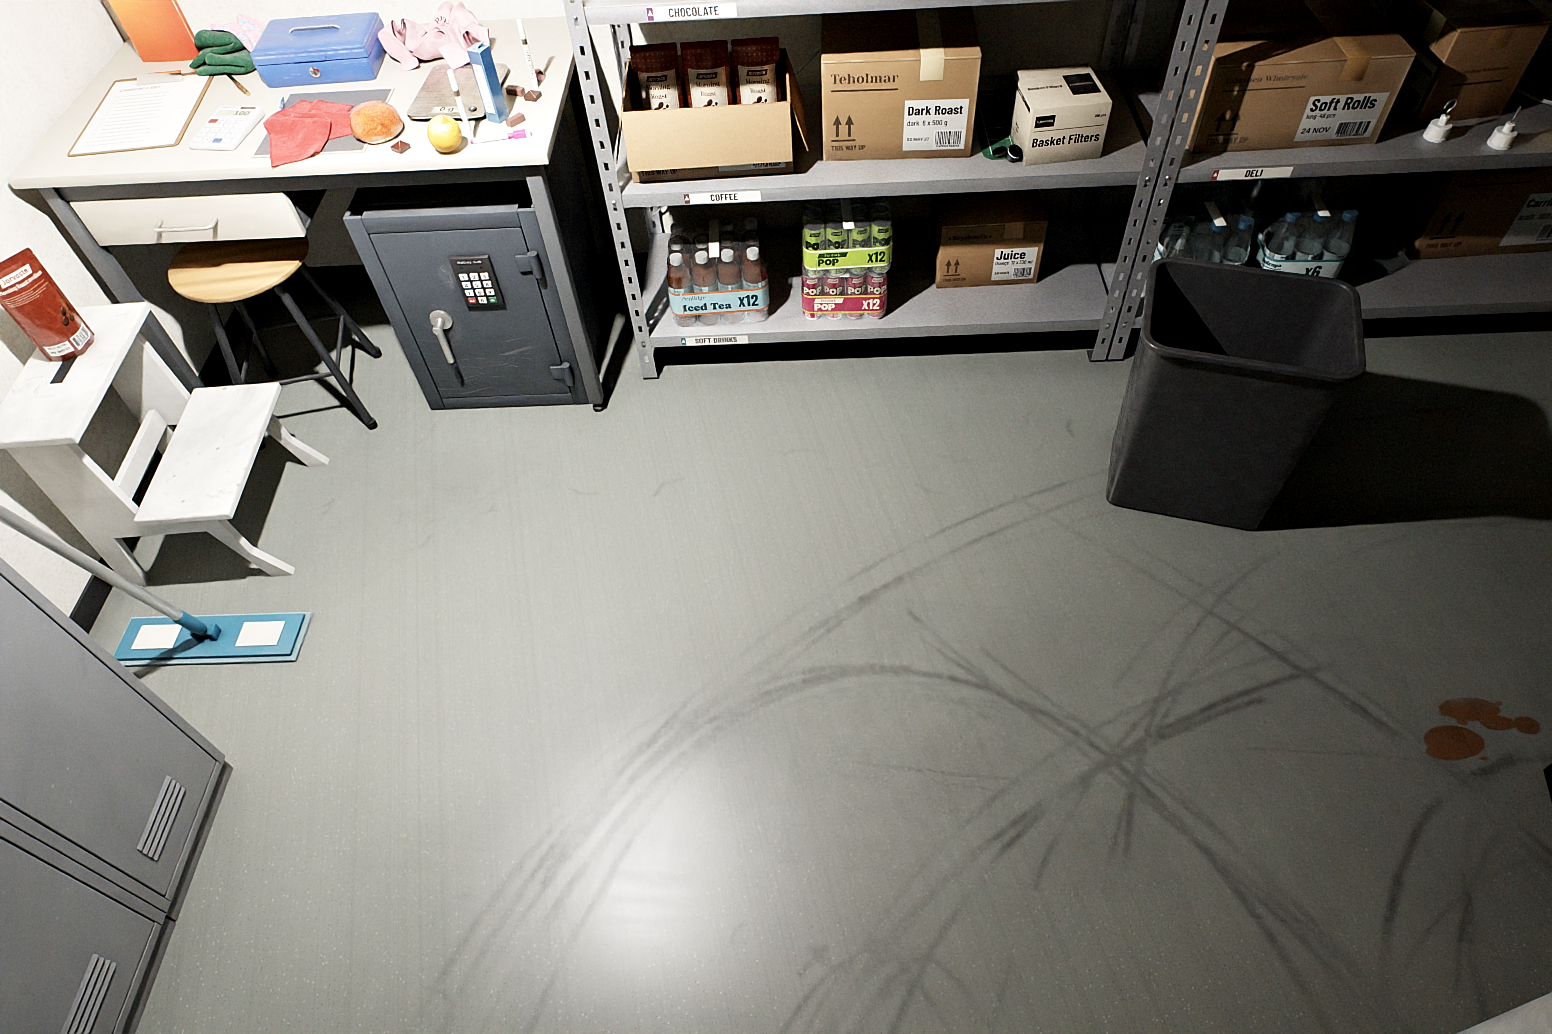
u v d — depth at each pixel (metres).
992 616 2.081
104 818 1.580
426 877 1.790
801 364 2.600
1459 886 1.694
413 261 2.189
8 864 1.392
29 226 2.048
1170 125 2.040
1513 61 2.088
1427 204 2.442
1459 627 2.011
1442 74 2.093
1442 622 2.020
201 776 1.829
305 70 2.117
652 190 2.167
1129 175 2.133
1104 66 2.394
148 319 2.286
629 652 2.068
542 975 1.674
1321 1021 1.574
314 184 2.013
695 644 2.073
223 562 2.273
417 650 2.097
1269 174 2.132
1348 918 1.670
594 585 2.182
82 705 1.541
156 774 1.706
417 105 2.035
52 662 1.484
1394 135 2.163
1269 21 2.100
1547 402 2.387
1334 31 2.059
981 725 1.925
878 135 2.152
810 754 1.904
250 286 2.168
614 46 2.325
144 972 1.674
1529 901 1.673
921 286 2.559
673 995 1.645
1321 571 2.112
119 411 2.295
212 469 2.114
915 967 1.654
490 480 2.394
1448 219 2.434
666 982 1.658
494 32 2.265
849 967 1.659
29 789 1.433
